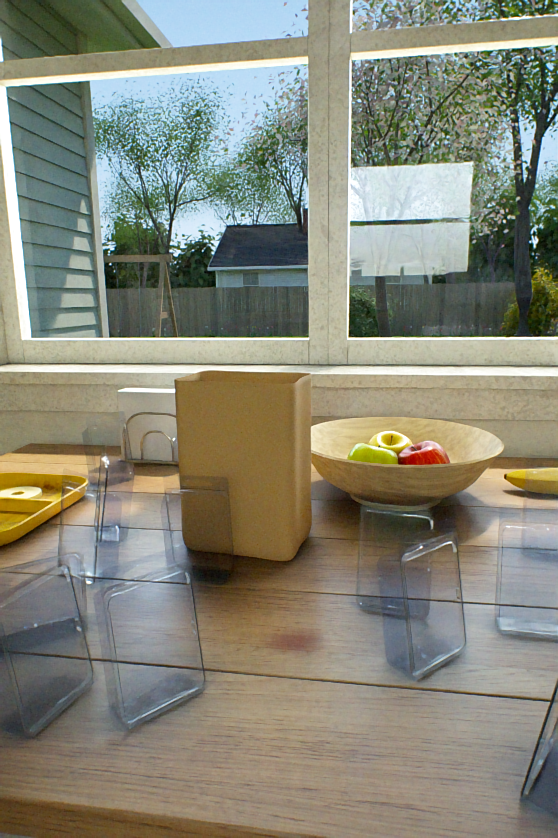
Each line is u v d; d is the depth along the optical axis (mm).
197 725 399
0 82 1207
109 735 391
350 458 809
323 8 1074
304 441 667
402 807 333
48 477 894
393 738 385
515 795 340
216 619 530
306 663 465
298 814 330
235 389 617
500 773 356
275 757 371
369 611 540
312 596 568
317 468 802
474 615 531
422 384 1052
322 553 663
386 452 797
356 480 742
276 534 635
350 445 942
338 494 859
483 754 371
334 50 1086
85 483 849
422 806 334
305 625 519
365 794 342
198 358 1254
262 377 697
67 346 1296
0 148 1224
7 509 798
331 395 1099
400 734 389
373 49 1077
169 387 1147
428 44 1061
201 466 647
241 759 369
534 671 451
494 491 863
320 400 1105
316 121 1116
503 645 485
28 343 1309
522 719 401
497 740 382
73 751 378
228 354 1242
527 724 396
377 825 322
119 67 1154
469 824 322
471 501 822
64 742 386
